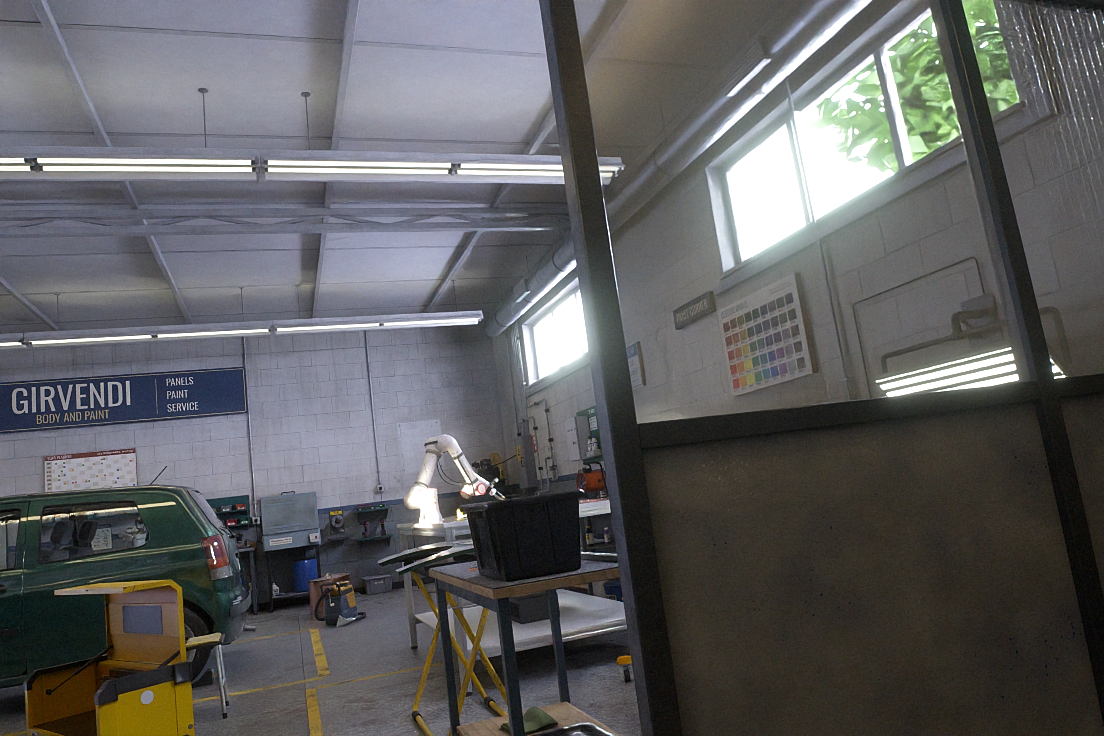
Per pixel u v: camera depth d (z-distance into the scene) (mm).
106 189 5797
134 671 3140
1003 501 1803
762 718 1494
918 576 1680
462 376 11050
